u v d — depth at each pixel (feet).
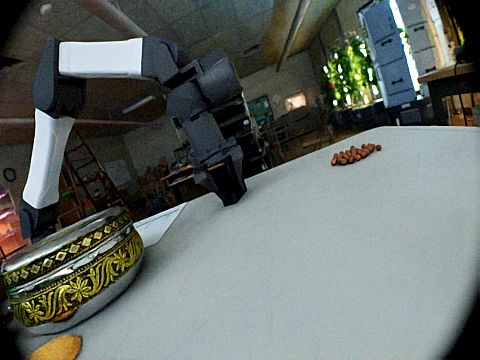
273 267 0.653
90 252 0.771
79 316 0.725
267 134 33.684
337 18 19.411
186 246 1.096
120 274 0.830
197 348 0.475
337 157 1.403
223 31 16.307
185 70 1.205
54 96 1.293
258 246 0.808
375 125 14.314
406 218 0.595
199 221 1.418
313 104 32.340
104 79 15.512
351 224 0.694
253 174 12.688
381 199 0.755
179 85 1.294
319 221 0.799
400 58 8.938
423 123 9.106
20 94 11.725
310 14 19.026
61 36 9.372
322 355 0.354
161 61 1.169
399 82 9.373
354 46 13.375
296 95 30.747
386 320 0.359
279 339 0.420
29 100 12.914
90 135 27.303
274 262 0.675
